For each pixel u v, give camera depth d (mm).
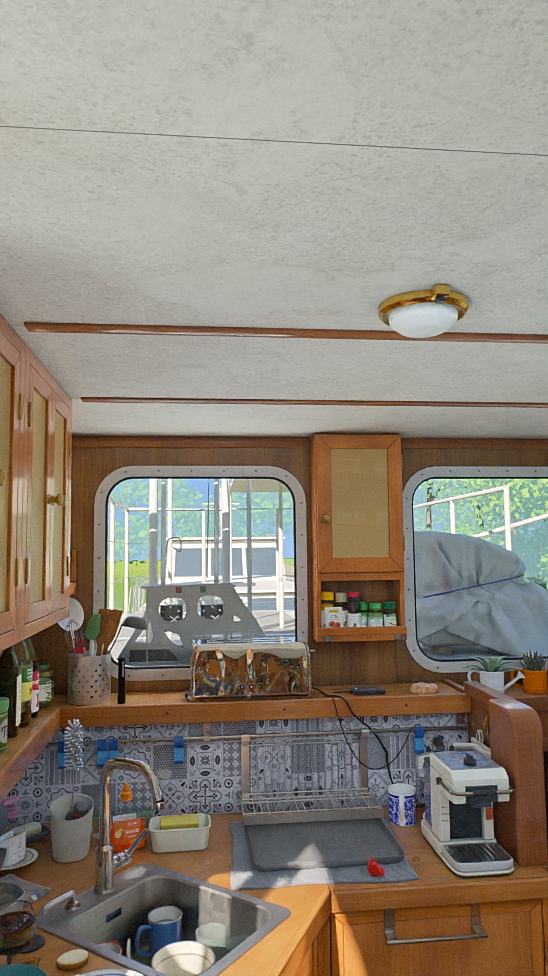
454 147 714
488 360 1525
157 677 2397
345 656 2478
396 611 2471
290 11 531
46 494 1548
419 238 922
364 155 727
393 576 2422
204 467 2480
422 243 937
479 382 1727
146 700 2252
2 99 630
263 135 690
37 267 1002
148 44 564
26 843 1939
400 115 660
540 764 1809
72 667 2217
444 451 2587
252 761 2186
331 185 786
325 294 1121
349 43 566
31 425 1380
